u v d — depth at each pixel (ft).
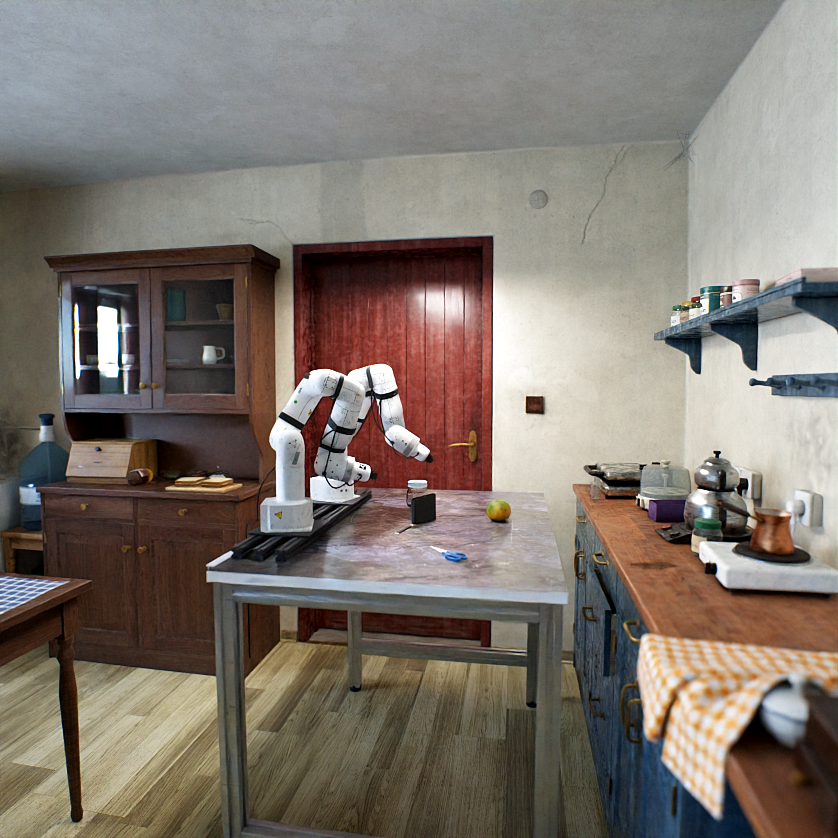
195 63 6.105
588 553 7.010
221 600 4.331
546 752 3.989
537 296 8.521
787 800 1.919
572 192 8.353
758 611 3.606
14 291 10.034
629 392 8.368
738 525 5.086
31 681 7.986
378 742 6.721
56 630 5.122
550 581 4.064
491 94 6.829
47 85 6.454
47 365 9.988
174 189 9.407
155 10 5.187
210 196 9.310
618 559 4.752
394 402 6.199
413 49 5.894
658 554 4.883
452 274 9.226
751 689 2.342
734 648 3.061
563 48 5.854
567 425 8.540
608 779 5.221
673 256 8.169
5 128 7.512
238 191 9.225
